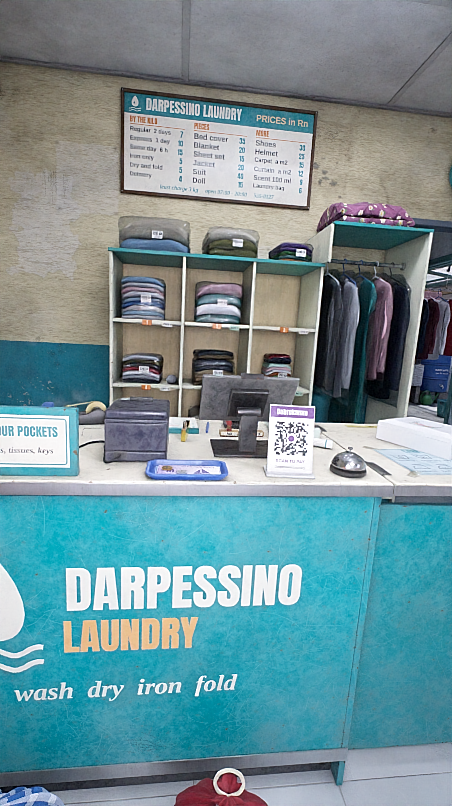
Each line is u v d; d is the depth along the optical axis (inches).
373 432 52.46
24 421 30.15
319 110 97.96
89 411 48.91
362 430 53.32
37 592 33.51
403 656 40.08
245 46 80.99
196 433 46.86
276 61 84.90
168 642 35.81
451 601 39.39
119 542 33.43
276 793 40.38
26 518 32.15
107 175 95.69
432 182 104.28
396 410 98.48
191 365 106.40
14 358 101.55
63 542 32.89
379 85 91.03
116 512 32.88
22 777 36.76
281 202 100.88
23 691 35.20
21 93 90.53
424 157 102.83
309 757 40.00
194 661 36.51
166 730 37.67
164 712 37.25
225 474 31.94
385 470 36.65
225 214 100.30
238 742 38.86
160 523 33.49
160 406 36.75
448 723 42.48
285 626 36.84
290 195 100.79
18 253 96.90
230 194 99.21
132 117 93.59
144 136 94.63
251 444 39.22
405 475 35.86
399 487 33.65
